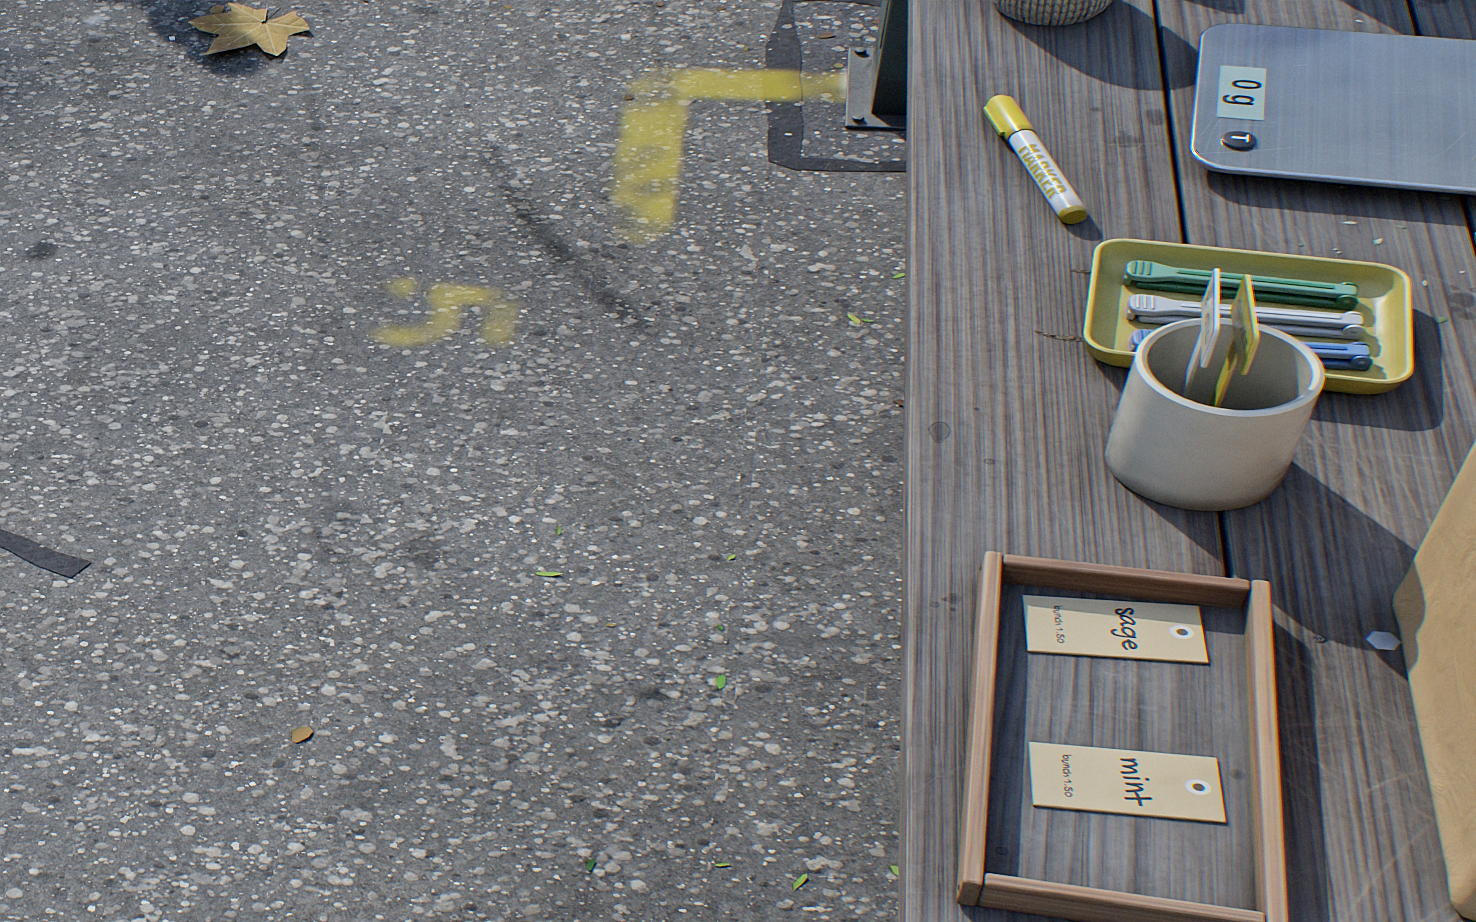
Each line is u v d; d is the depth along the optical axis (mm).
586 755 1977
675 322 2383
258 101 2763
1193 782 1048
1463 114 1370
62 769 2028
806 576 2102
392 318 2436
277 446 2308
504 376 2349
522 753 1986
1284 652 1106
